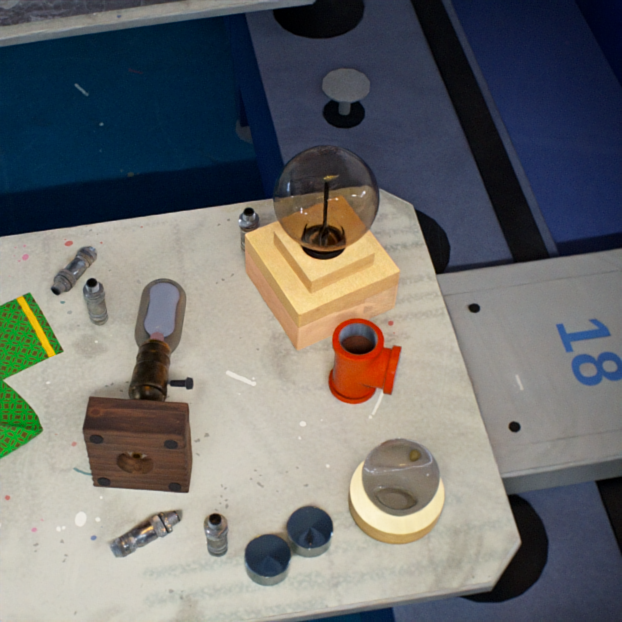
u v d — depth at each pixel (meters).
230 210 1.179
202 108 2.479
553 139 1.454
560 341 1.087
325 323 1.054
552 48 1.554
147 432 0.929
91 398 0.957
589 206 1.385
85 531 0.981
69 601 0.944
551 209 1.386
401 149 1.325
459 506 0.966
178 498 0.993
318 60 1.423
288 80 1.406
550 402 1.049
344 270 1.031
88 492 1.003
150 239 1.165
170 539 0.970
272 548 0.936
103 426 0.936
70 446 1.031
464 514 0.961
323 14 1.467
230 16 1.661
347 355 0.975
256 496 0.988
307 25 1.456
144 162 2.398
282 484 0.992
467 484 0.978
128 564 0.960
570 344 1.084
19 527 0.988
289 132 1.354
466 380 1.038
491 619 0.990
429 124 1.345
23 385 1.074
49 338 1.100
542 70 1.530
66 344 1.097
